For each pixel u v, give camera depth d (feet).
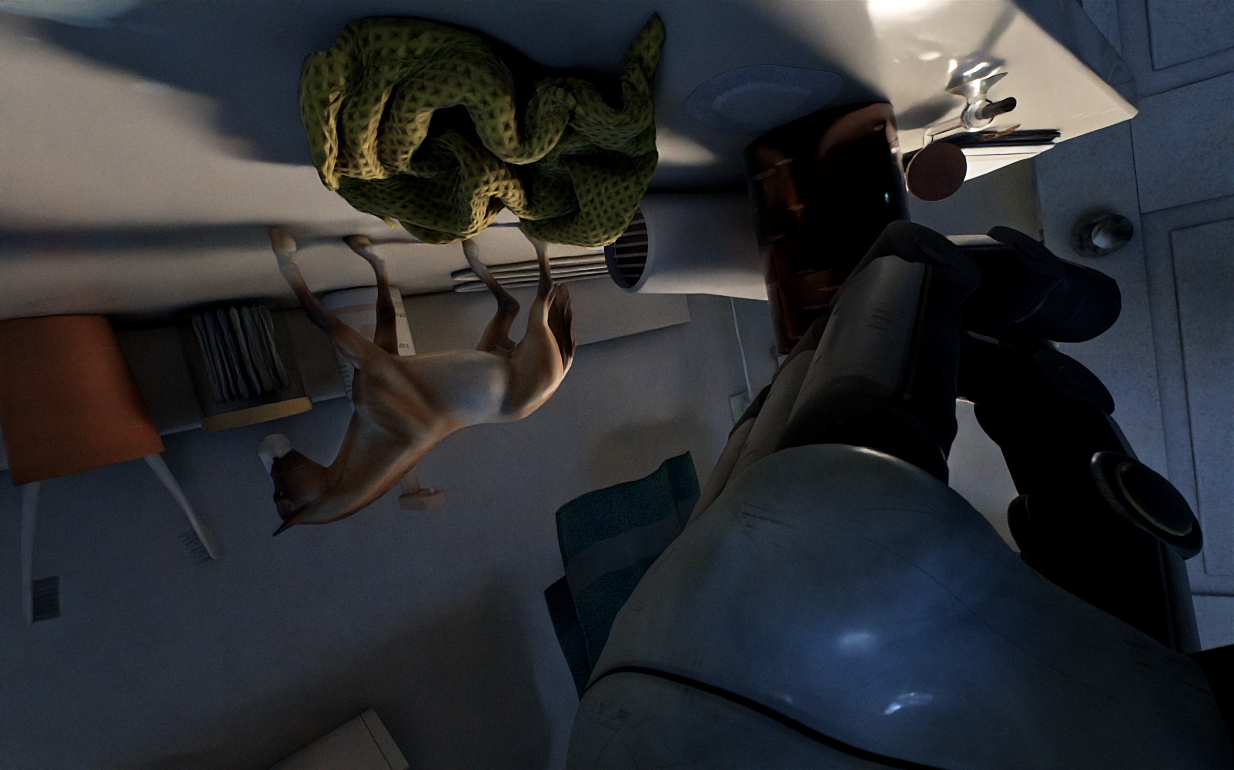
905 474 0.201
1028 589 0.192
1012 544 4.276
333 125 0.441
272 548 1.590
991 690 0.173
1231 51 2.326
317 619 1.654
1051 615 0.186
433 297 1.878
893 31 0.618
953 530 0.187
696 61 0.590
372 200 0.612
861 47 0.643
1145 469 0.430
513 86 0.463
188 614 1.458
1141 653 0.176
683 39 0.538
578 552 1.956
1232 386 2.509
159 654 1.415
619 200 0.652
